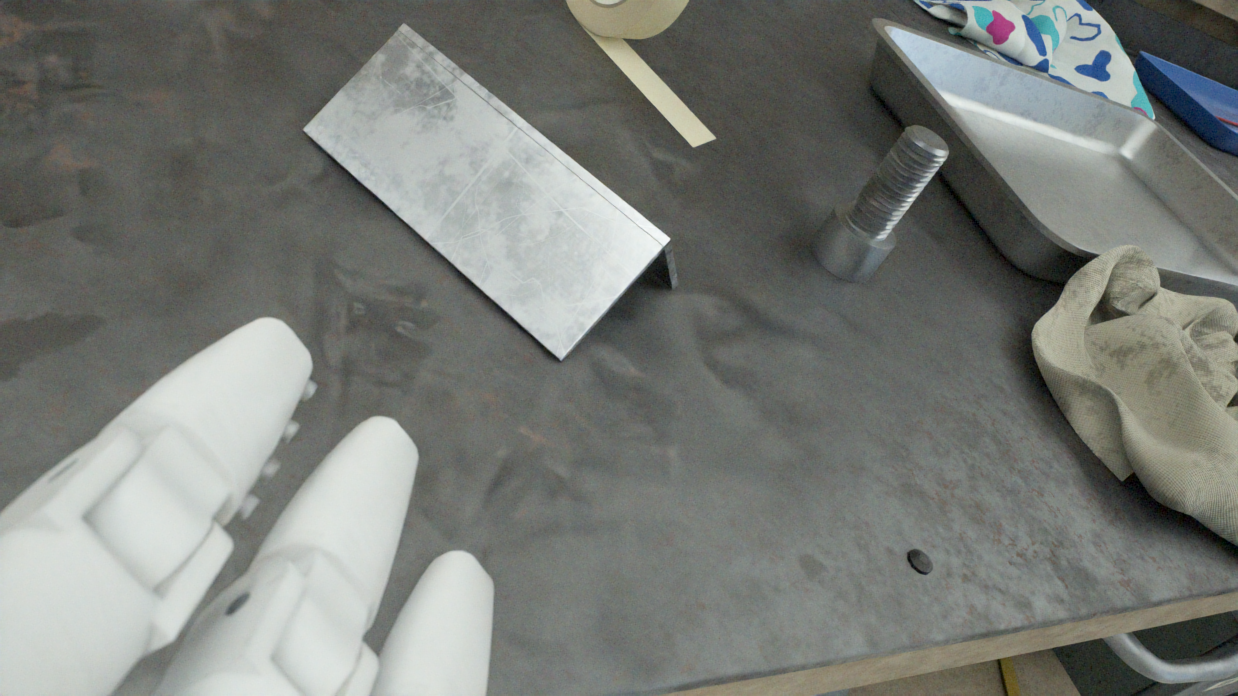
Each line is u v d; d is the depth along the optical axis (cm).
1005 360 38.3
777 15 58.6
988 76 59.7
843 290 36.8
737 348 31.0
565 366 26.9
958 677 111.7
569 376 26.6
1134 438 34.4
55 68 26.9
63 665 5.8
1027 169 56.5
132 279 22.6
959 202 48.7
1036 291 44.6
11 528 6.3
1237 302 51.4
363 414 22.6
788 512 26.4
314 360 23.2
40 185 23.5
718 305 32.4
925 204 46.5
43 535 6.3
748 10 56.9
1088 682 88.0
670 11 41.7
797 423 29.5
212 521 7.9
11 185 23.1
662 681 20.7
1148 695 83.1
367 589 9.3
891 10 71.6
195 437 8.1
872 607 25.1
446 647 10.2
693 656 21.6
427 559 20.5
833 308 35.5
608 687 20.1
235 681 7.3
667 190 36.7
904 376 34.1
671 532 24.0
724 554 24.2
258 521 19.5
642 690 20.4
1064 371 36.7
